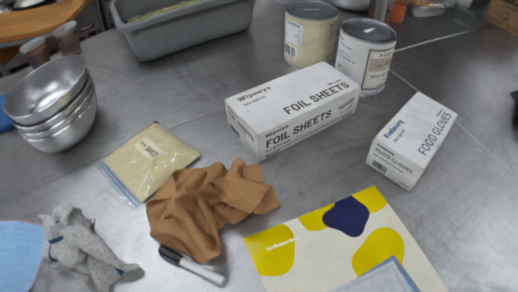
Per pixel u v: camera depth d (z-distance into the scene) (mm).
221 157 688
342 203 605
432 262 505
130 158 643
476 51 1110
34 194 594
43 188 609
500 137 738
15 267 462
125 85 888
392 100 834
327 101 685
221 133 740
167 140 678
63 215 468
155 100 831
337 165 673
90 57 1036
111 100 838
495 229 538
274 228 568
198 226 518
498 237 523
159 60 982
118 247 527
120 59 1003
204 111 796
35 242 505
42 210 566
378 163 645
